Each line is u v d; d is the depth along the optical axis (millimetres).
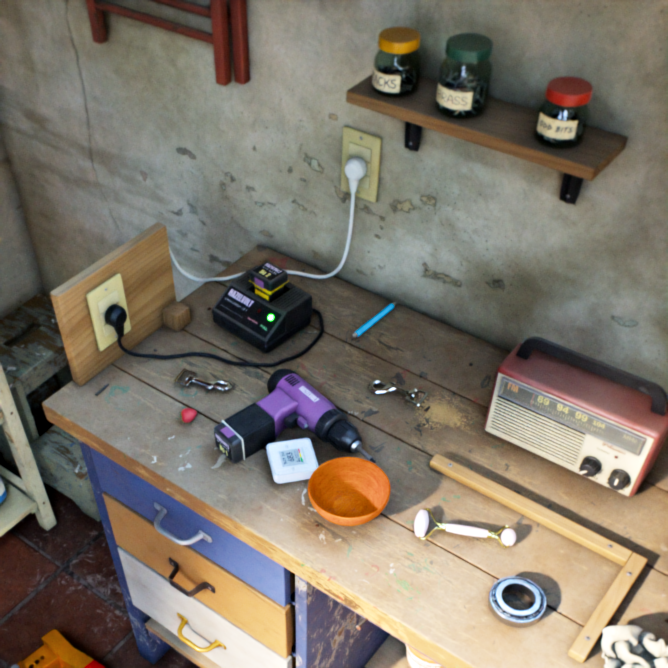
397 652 1910
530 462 1350
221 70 1494
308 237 1675
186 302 1641
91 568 2333
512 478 1330
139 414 1448
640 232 1246
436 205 1440
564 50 1155
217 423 1434
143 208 1946
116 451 1405
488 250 1431
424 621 1170
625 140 1157
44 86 1898
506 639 1148
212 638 1713
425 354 1523
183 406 1457
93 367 1498
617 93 1146
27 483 2276
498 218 1381
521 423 1325
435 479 1334
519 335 1500
